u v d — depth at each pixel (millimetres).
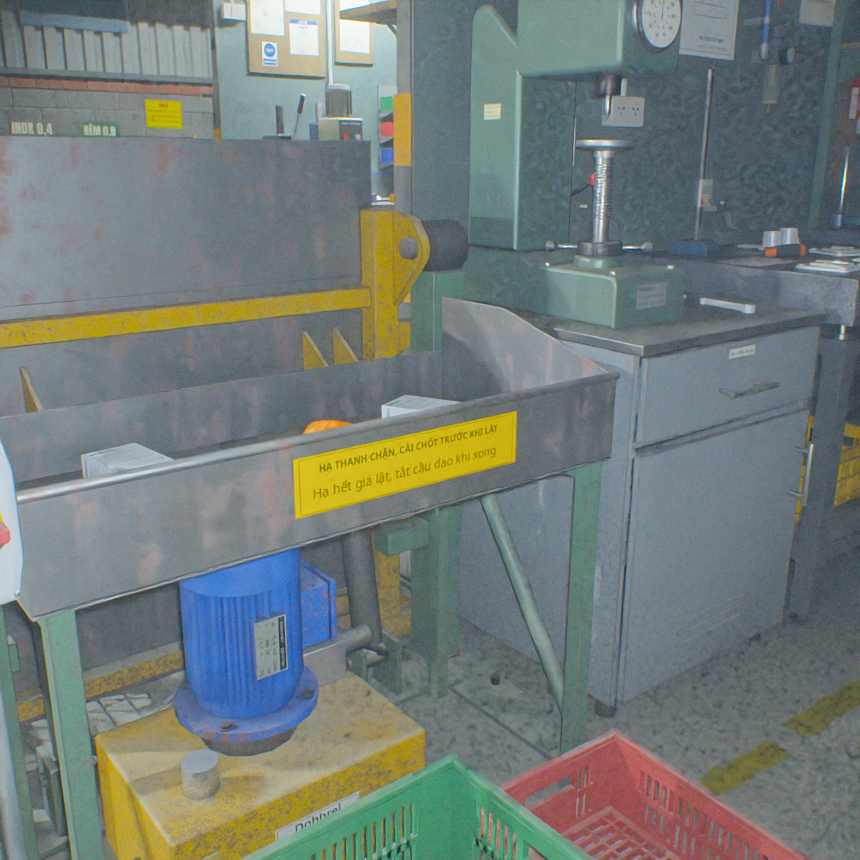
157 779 1307
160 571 1015
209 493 1029
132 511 978
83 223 1505
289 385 1560
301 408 1585
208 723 1328
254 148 1655
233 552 1067
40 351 1511
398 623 2080
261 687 1331
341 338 1833
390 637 1891
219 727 1316
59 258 1495
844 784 1665
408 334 1926
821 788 1655
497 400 1260
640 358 2267
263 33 4757
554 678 1746
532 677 2003
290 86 4930
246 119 4823
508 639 2030
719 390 1753
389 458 1175
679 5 1662
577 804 1612
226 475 1037
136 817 1291
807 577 2180
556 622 1891
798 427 1966
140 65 7400
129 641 1734
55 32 6967
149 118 7429
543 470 1360
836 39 2772
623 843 1500
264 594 1288
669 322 1800
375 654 1879
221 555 1058
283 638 1316
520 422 1306
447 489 1250
